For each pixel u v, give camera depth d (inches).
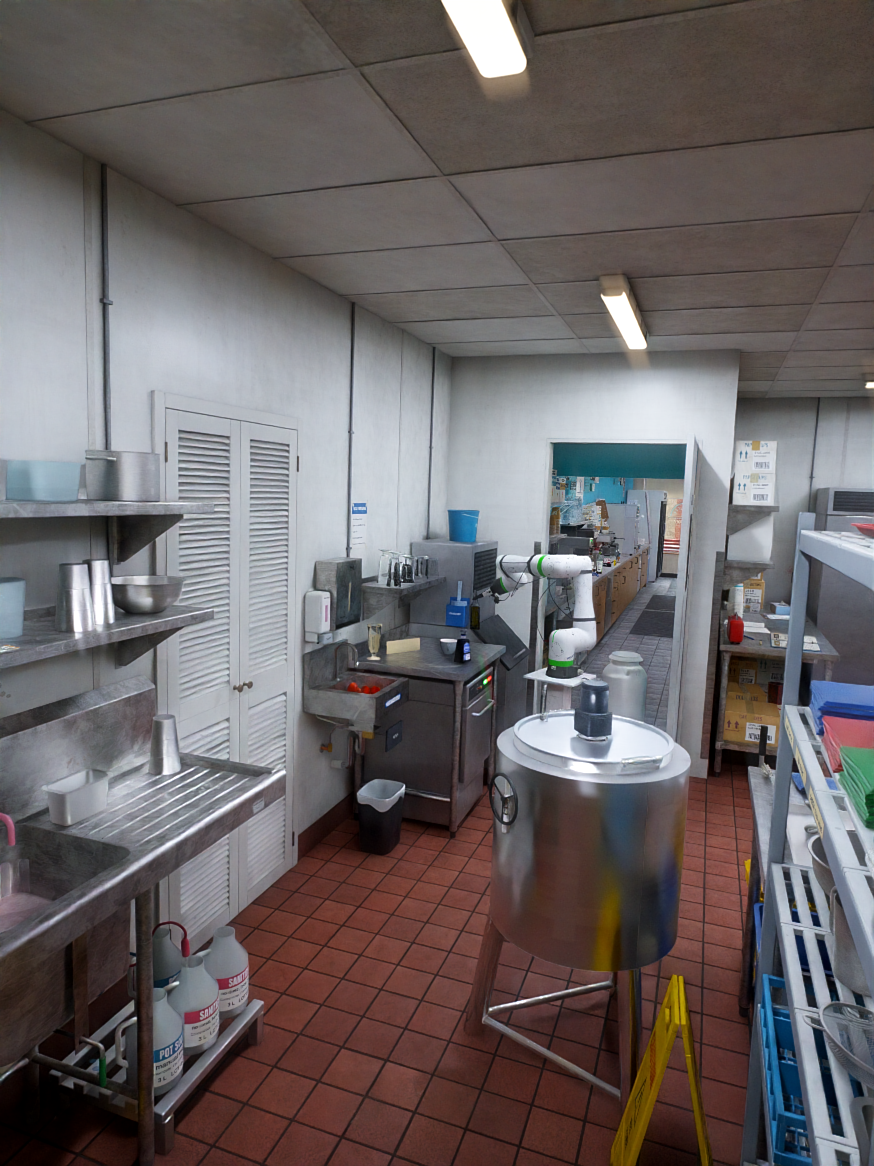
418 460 192.73
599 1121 88.50
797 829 85.56
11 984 61.81
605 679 230.24
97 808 84.17
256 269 120.84
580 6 58.01
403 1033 101.90
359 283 138.29
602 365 197.34
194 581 111.03
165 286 101.59
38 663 86.53
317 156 85.89
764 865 76.91
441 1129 86.63
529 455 206.10
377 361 165.62
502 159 84.98
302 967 115.08
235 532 119.54
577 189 92.62
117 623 84.64
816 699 63.07
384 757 165.14
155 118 78.22
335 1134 85.59
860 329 160.12
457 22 54.79
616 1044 101.05
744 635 207.27
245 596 123.42
